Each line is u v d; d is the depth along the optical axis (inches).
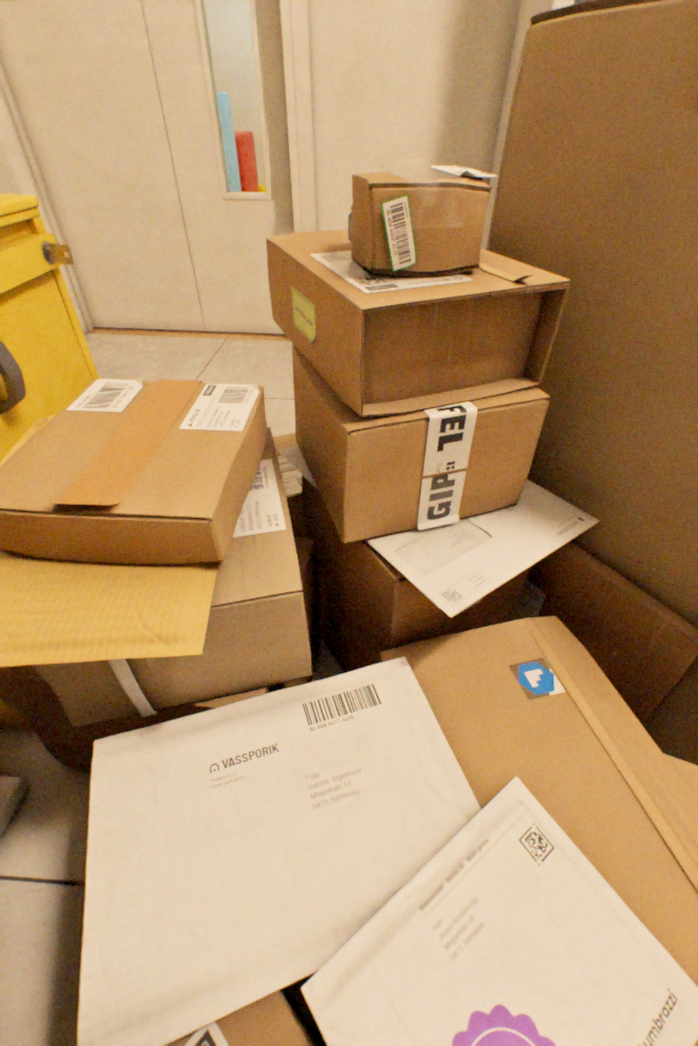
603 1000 12.36
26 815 23.66
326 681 18.80
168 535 14.52
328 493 20.30
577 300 19.11
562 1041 11.74
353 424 16.81
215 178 60.85
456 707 18.97
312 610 26.24
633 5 14.73
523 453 19.50
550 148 18.01
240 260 66.71
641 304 17.22
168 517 14.13
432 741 17.28
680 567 19.49
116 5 51.84
